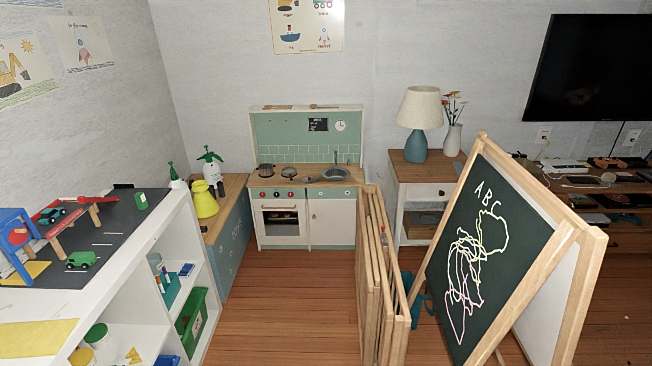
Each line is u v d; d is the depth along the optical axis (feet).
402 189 5.570
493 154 2.987
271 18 5.580
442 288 3.424
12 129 3.169
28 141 3.344
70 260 2.935
